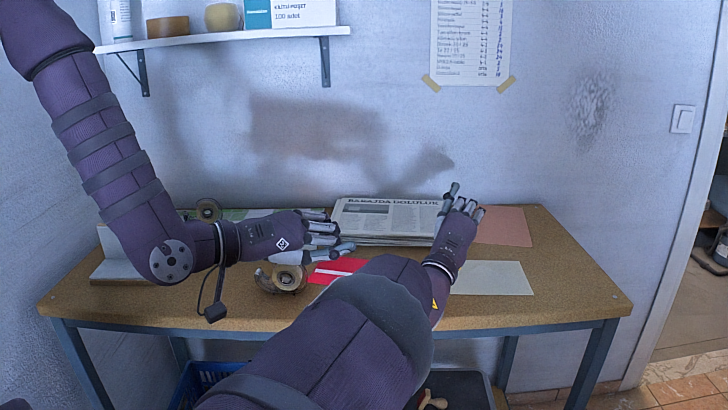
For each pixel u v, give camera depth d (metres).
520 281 0.783
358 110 1.057
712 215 2.641
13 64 0.331
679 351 1.617
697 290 2.033
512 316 0.691
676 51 0.975
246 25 0.837
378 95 1.042
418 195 1.146
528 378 1.425
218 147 1.095
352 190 1.141
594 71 1.007
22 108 0.707
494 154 1.099
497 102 1.045
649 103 1.035
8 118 0.669
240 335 0.730
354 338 0.217
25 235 0.720
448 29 0.976
